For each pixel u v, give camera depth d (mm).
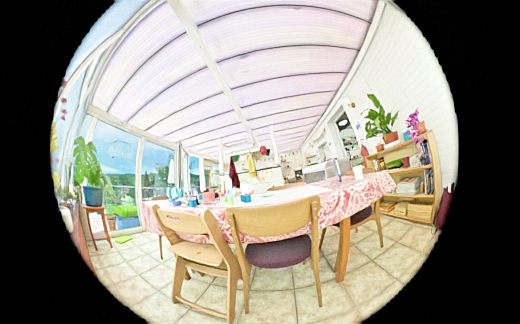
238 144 3925
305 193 690
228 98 1543
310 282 387
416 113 308
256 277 566
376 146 971
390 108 717
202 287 396
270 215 399
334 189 556
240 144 3911
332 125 2621
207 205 736
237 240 416
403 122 558
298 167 5770
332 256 586
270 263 376
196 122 2087
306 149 4991
